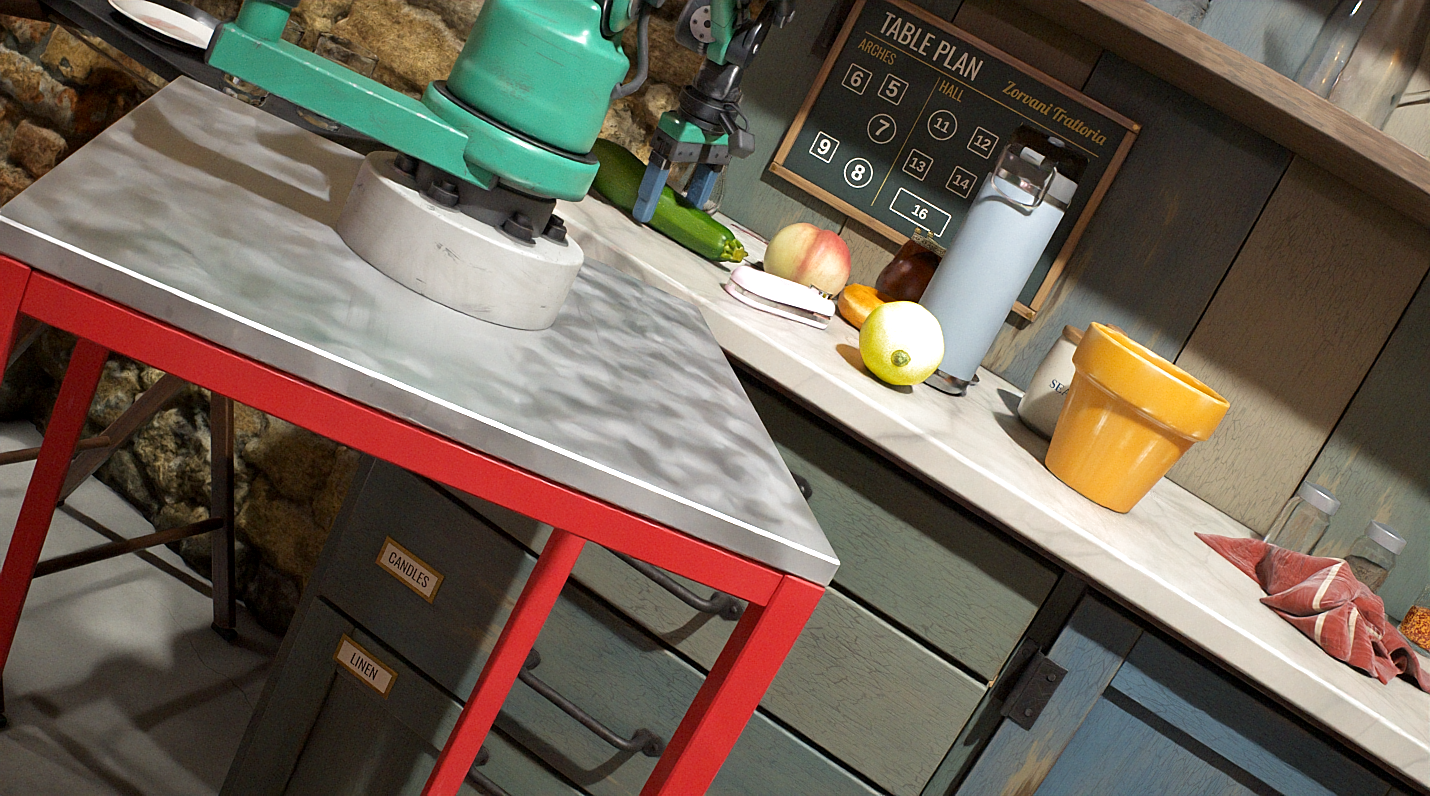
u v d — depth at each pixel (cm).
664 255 120.3
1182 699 103.6
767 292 117.9
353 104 71.5
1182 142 143.9
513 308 76.0
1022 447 121.1
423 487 126.1
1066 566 105.7
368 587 129.5
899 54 152.9
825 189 157.5
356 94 71.4
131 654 178.6
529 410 65.7
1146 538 111.7
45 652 169.2
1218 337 144.6
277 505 199.5
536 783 125.0
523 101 73.4
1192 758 104.4
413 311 70.8
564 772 123.8
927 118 152.5
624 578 119.7
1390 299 137.7
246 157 82.2
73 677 167.8
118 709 167.0
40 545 103.0
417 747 130.3
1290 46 138.7
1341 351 140.0
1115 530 108.3
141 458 207.2
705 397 83.6
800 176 158.4
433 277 73.7
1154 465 112.6
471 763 116.9
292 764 135.2
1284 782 101.2
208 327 57.9
